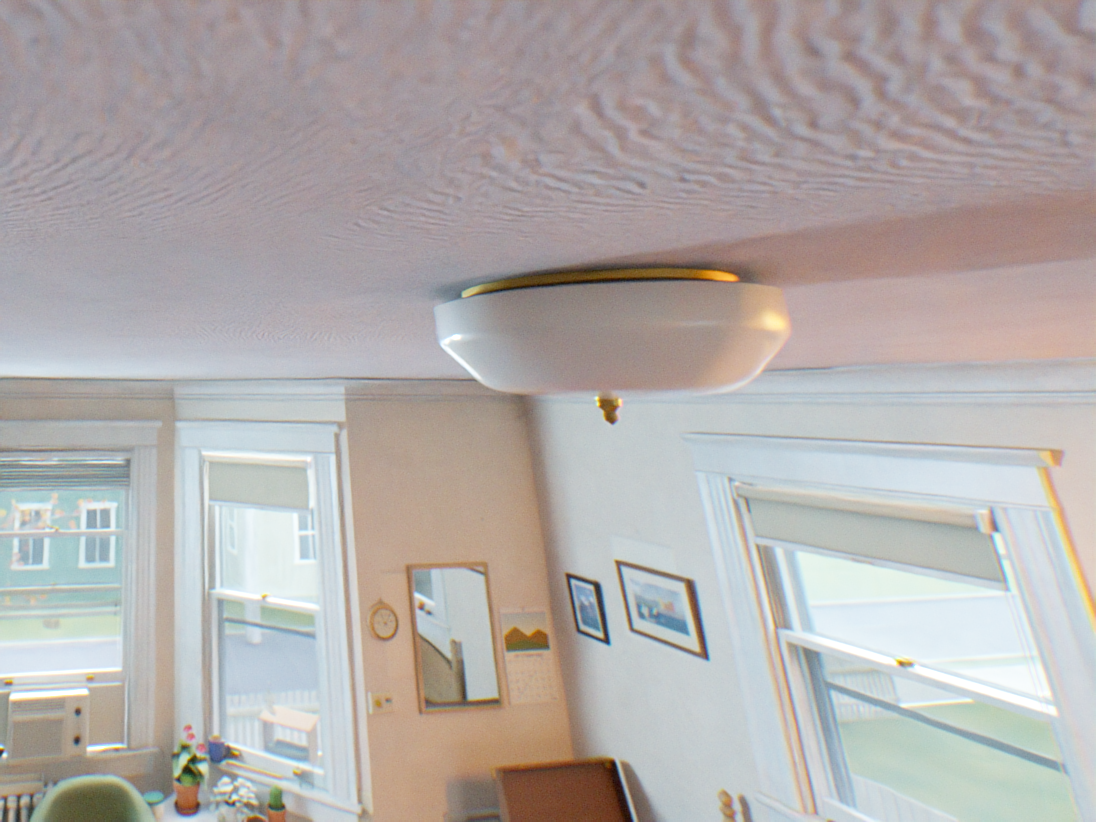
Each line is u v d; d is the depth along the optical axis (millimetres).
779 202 454
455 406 4086
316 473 3946
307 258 642
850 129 333
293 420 4116
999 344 1500
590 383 678
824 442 2551
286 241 574
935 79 281
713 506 2971
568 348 670
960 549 2209
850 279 731
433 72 278
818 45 255
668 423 3221
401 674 3609
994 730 2134
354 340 1505
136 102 308
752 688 2769
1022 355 1825
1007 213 476
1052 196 437
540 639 3775
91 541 4302
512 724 3632
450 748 3547
